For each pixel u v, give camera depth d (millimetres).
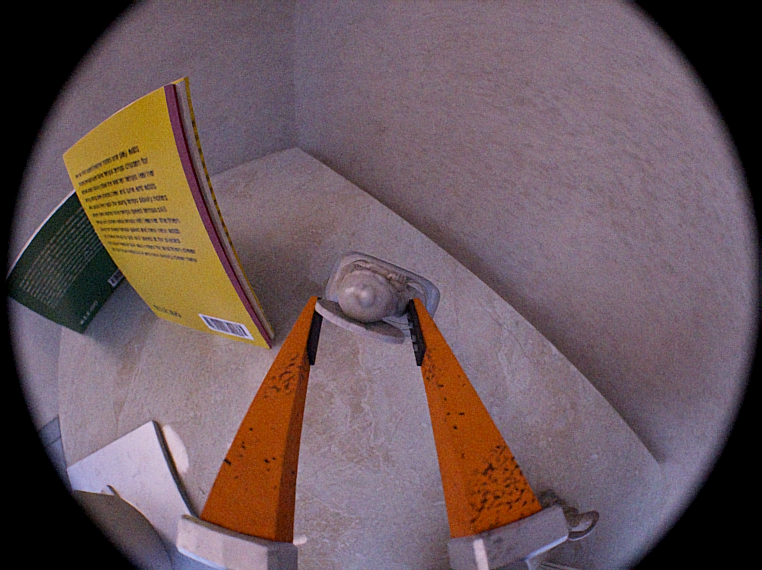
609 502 156
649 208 180
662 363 205
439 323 350
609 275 266
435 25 269
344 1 345
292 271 391
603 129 188
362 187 698
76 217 140
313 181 579
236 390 261
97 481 93
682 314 167
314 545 156
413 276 174
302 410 78
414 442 246
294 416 67
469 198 429
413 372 301
